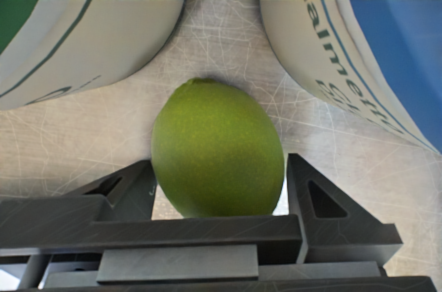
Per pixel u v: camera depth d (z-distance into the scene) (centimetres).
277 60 15.0
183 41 14.7
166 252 7.3
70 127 15.7
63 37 5.1
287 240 7.2
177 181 10.6
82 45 6.1
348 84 6.5
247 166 10.3
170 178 10.8
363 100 6.5
